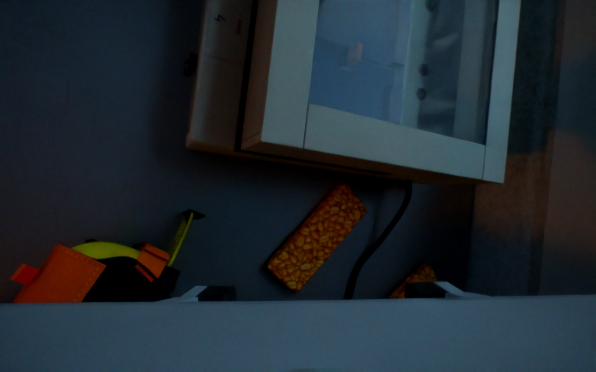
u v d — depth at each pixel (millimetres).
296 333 53
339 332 52
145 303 71
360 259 359
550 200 332
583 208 305
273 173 320
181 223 282
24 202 241
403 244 387
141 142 272
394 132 229
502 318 56
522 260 375
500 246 401
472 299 66
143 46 271
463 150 257
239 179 307
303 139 202
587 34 318
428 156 243
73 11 251
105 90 261
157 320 60
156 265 232
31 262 244
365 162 234
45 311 66
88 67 256
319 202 341
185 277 289
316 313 61
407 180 347
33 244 244
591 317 55
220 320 59
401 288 376
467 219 430
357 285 362
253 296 315
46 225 247
